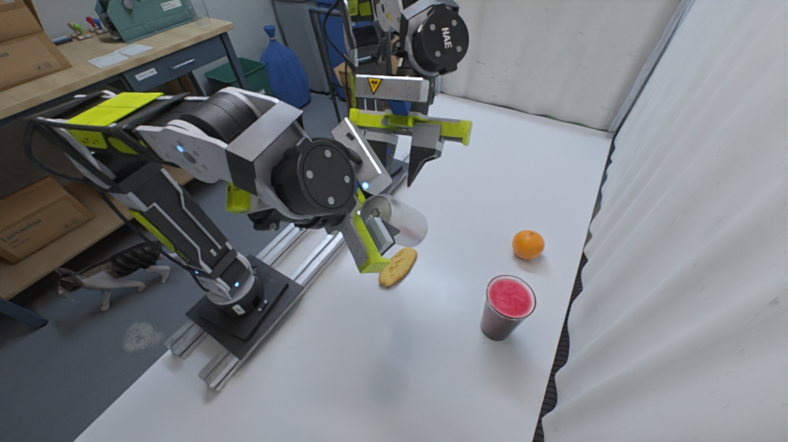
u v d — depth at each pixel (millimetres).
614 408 358
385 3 400
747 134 316
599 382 419
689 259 330
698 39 618
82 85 1259
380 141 453
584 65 1036
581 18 969
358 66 652
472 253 802
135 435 572
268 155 258
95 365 1348
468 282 747
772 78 308
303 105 2732
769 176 273
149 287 1599
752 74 370
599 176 971
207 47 1609
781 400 170
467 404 578
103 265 1391
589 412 408
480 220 875
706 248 303
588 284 639
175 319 1473
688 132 465
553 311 689
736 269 264
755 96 324
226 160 234
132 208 435
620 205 654
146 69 1427
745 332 221
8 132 1619
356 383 611
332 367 634
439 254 805
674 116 571
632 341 387
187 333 656
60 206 1517
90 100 366
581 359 507
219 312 661
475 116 1238
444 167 1037
